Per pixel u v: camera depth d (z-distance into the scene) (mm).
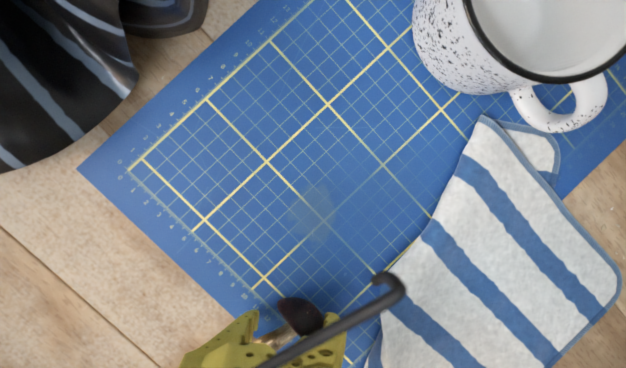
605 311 291
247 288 257
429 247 251
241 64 245
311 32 248
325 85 252
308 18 247
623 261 290
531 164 271
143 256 250
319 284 262
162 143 243
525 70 184
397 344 252
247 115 248
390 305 77
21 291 244
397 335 253
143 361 256
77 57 219
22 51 194
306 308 236
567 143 274
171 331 256
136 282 251
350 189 259
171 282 254
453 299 271
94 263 247
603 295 289
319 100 252
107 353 253
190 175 247
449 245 256
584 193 282
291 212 256
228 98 246
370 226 263
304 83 250
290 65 248
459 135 265
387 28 253
